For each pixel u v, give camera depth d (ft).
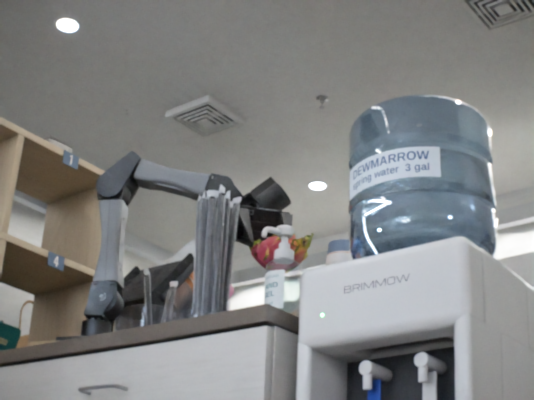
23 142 7.255
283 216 6.009
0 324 8.165
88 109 15.770
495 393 4.190
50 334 7.659
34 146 7.313
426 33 13.150
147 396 5.061
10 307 17.837
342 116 15.582
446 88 14.534
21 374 5.892
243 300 21.583
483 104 14.920
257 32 13.389
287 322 4.814
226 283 5.380
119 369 5.291
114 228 6.348
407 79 14.360
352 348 4.617
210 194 5.494
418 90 14.648
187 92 15.098
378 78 14.387
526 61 13.630
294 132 16.203
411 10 12.652
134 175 6.520
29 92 15.293
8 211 6.853
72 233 7.974
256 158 17.225
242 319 4.776
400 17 12.827
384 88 14.657
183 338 5.088
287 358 4.762
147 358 5.174
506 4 12.047
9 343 8.270
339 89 14.768
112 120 16.105
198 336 5.030
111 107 15.673
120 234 6.370
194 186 6.416
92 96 15.346
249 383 4.627
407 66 14.010
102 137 16.726
